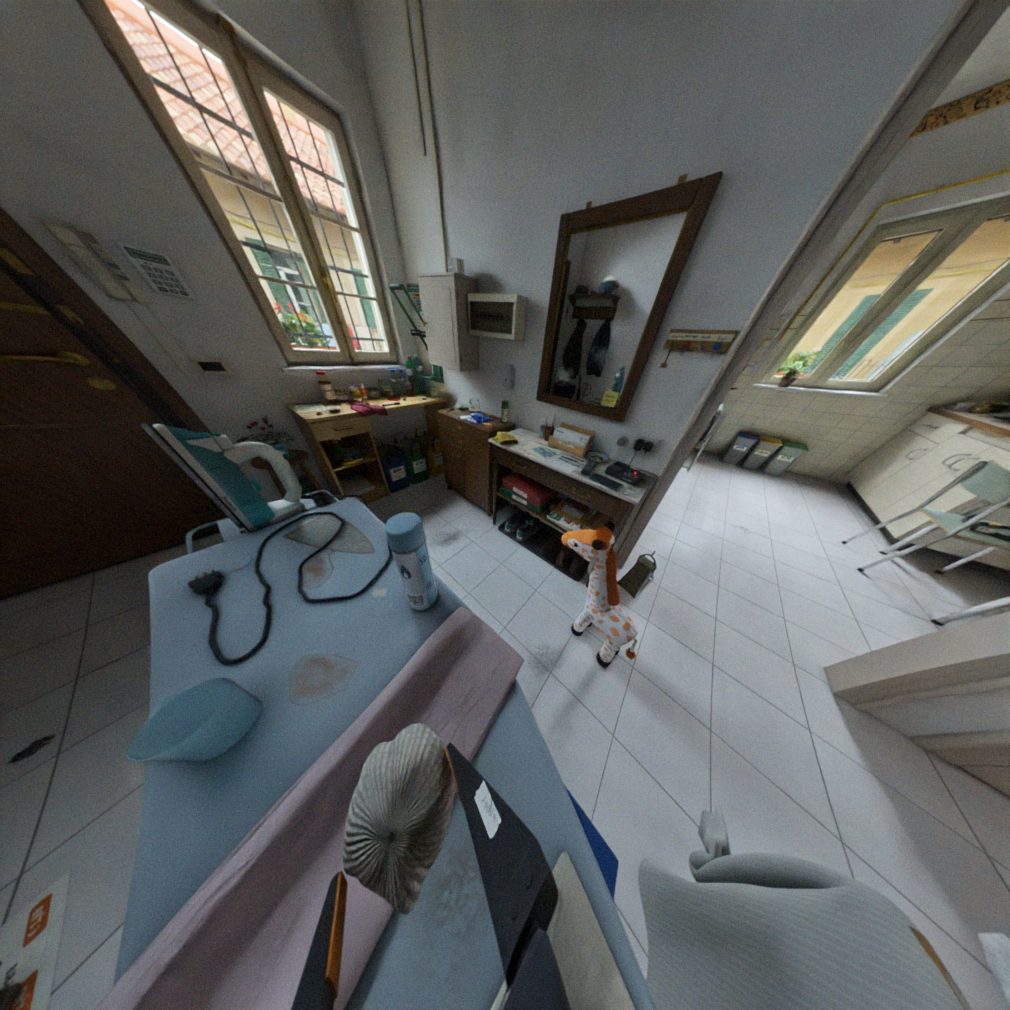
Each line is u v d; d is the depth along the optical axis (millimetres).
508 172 1186
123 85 1103
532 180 1136
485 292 1500
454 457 1987
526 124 1086
